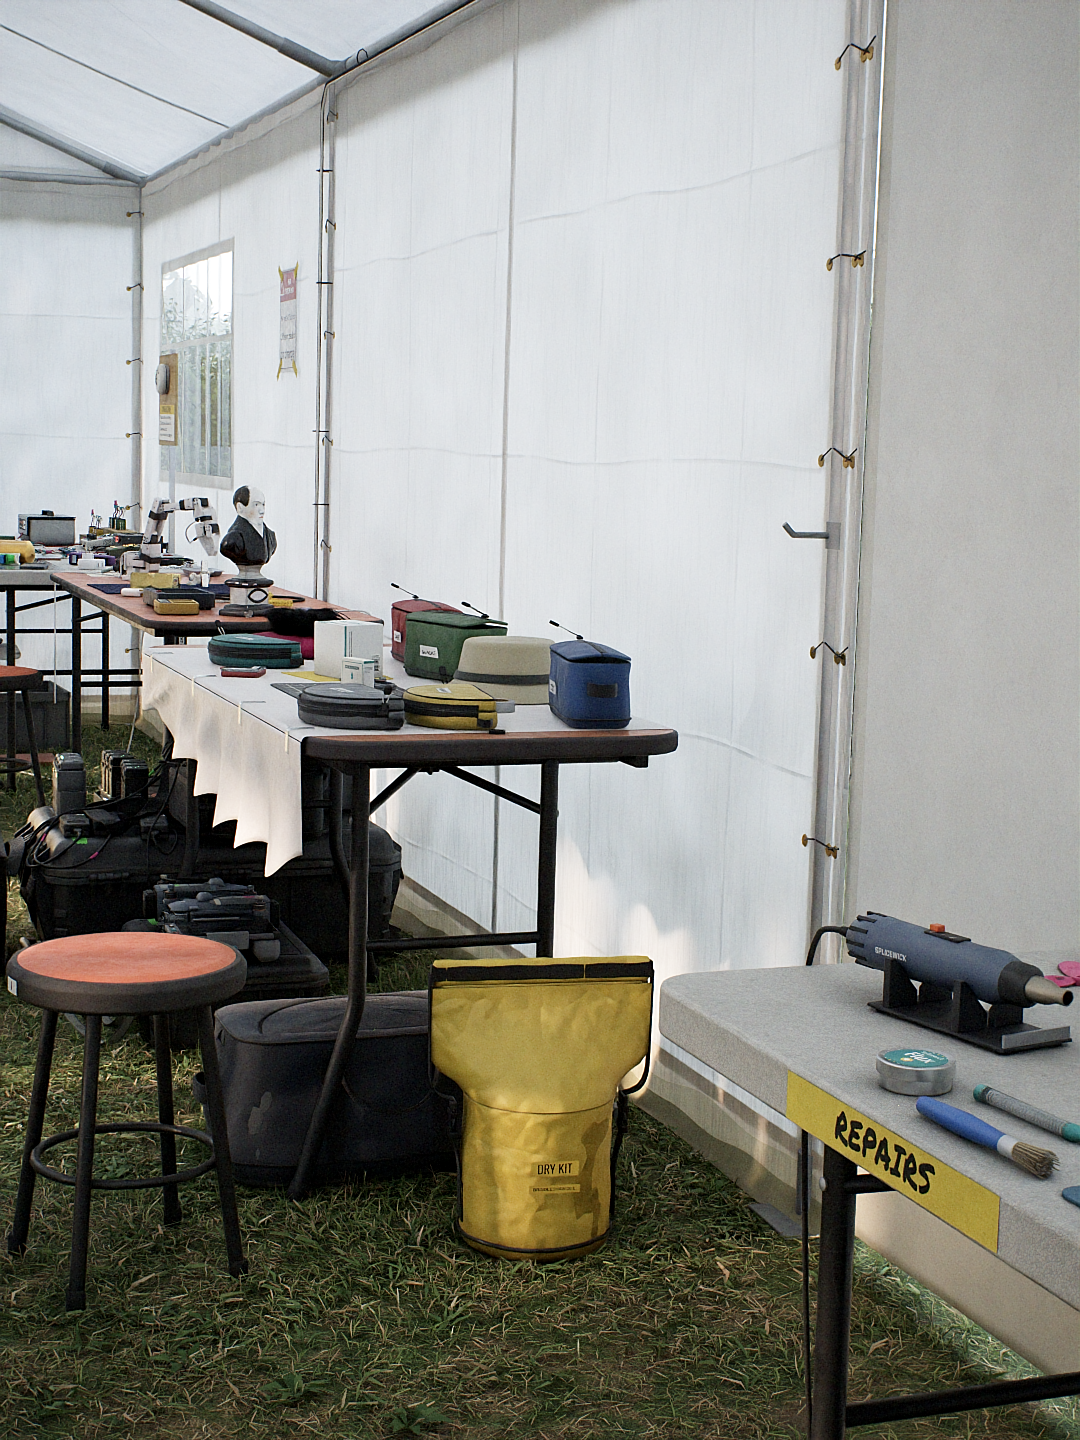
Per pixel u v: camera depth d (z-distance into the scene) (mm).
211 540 6437
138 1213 3310
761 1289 3118
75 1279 2966
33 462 8711
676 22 3791
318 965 4285
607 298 4095
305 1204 3370
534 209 4472
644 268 3920
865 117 3154
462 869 4984
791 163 3379
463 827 4971
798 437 3369
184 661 4299
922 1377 2836
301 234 6300
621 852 4079
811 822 3352
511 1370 2787
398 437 5406
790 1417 2708
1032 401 2763
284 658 4206
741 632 3573
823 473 3297
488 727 3366
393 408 5443
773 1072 1629
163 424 7867
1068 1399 2782
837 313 3244
